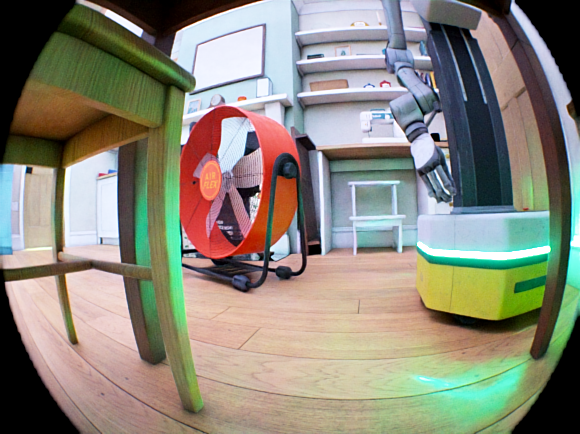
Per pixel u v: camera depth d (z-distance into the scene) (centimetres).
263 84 204.2
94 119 32.9
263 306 85.1
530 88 26.6
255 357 50.4
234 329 65.3
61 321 45.7
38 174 171.8
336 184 241.3
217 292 101.4
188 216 129.7
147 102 25.9
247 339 59.5
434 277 59.9
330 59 219.4
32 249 161.7
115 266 32.2
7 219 91.2
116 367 36.3
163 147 29.1
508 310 41.2
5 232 85.0
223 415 30.3
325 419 30.0
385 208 230.6
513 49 27.0
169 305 29.3
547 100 22.2
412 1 70.1
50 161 33.5
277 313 78.2
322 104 243.9
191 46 242.5
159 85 27.7
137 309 41.6
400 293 89.9
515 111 88.9
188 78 30.4
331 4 234.8
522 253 41.0
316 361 48.4
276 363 48.0
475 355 37.6
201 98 236.3
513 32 23.1
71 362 29.6
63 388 18.7
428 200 179.3
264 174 99.5
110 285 96.4
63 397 15.8
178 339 29.5
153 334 43.1
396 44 78.8
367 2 224.0
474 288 49.1
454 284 54.4
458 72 71.9
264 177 99.6
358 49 234.0
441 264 58.3
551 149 24.5
